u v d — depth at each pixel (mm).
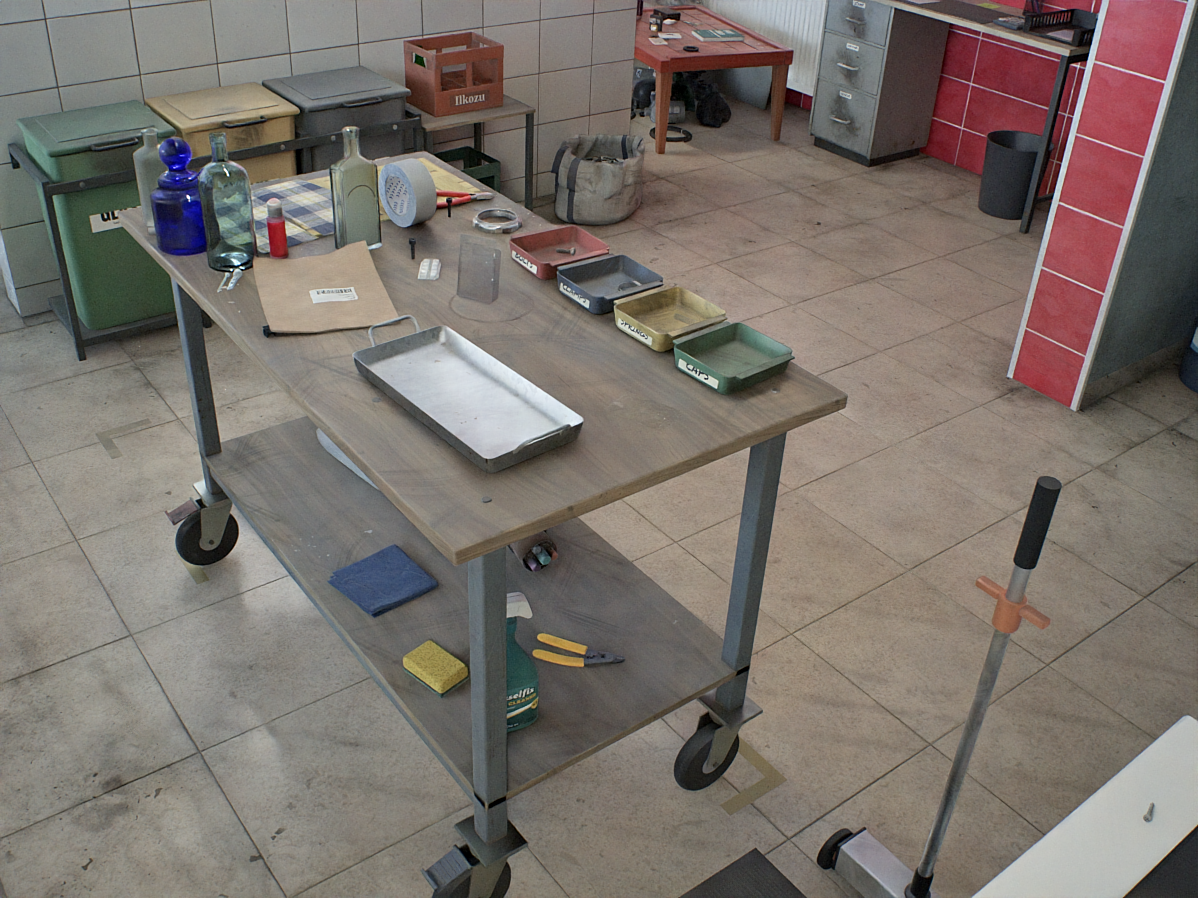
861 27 5008
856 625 2626
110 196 3319
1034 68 4860
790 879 2045
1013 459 3241
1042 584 2776
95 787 2143
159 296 3568
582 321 1941
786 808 2179
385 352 1788
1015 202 4749
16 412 3224
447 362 1798
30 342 3568
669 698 1995
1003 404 3499
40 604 2561
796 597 2701
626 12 4588
